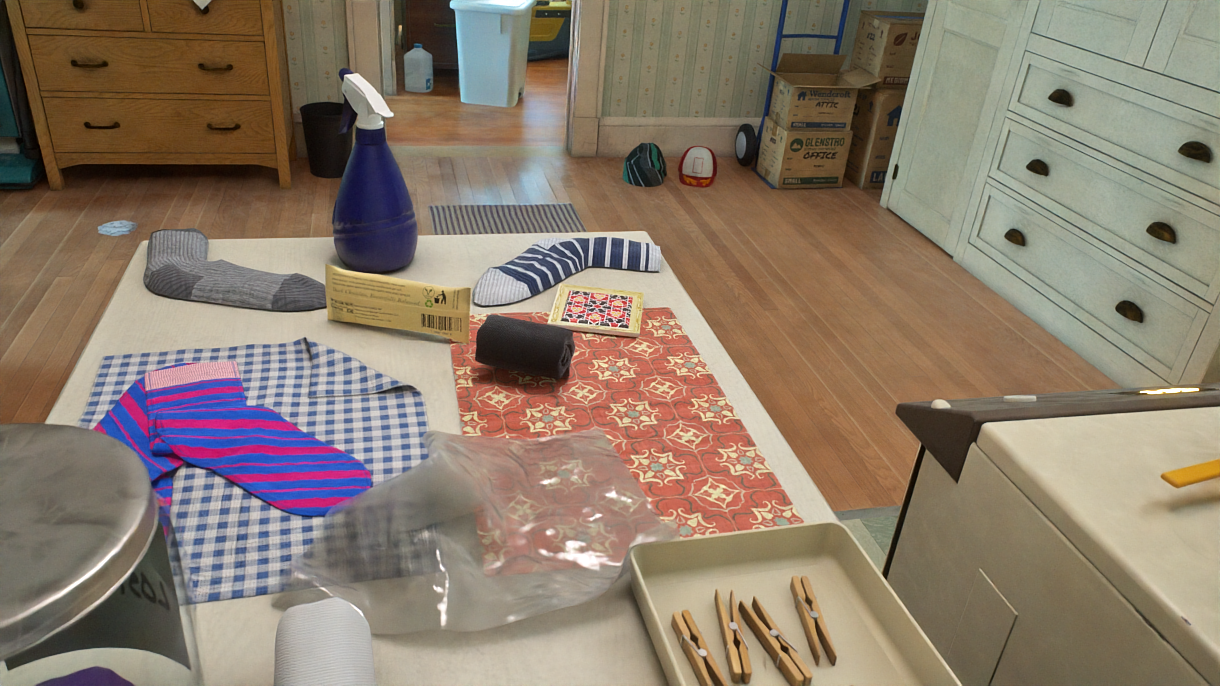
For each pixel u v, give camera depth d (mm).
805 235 3618
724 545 661
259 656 579
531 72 5698
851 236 3642
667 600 640
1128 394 827
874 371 2706
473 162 4117
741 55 4237
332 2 3756
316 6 3751
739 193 3999
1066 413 752
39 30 3212
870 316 3025
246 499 707
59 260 2974
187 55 3350
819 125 3981
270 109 3502
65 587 356
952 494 773
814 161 4047
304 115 3691
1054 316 2982
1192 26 2457
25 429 442
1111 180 2740
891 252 3524
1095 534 620
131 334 912
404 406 832
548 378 890
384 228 1035
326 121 3676
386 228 1036
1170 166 2537
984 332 2980
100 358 869
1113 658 608
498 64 4845
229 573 638
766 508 739
